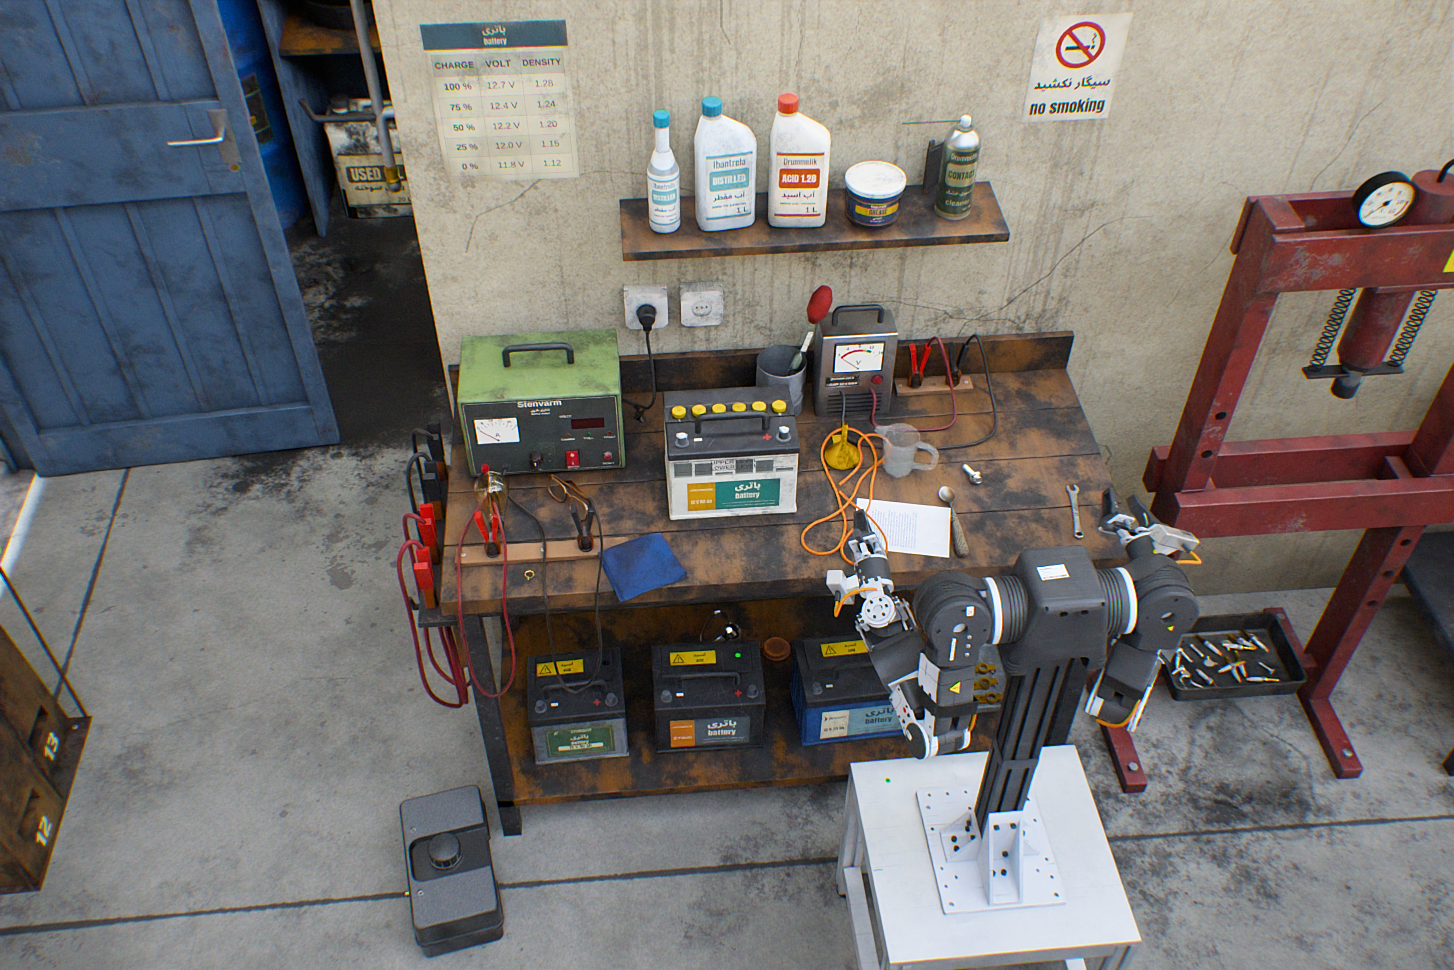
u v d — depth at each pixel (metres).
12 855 2.869
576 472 2.646
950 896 2.422
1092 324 2.834
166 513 3.731
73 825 3.064
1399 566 2.918
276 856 3.008
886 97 2.411
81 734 3.225
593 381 2.516
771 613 3.297
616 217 2.541
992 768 2.311
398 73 2.299
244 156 3.233
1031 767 2.262
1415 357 2.986
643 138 2.426
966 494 2.607
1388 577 2.942
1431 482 2.703
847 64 2.359
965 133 2.354
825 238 2.425
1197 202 2.636
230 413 3.779
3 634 2.990
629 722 3.075
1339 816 3.088
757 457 2.459
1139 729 3.246
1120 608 1.959
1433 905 2.942
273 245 3.416
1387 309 2.400
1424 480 2.707
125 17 2.984
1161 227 2.671
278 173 4.548
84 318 3.503
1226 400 2.515
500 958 2.844
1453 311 2.900
